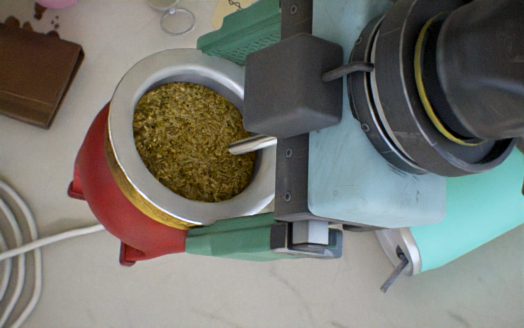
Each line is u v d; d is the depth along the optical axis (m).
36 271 0.698
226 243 0.373
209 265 0.710
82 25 0.798
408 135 0.286
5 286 0.694
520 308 0.703
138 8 0.807
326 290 0.705
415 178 0.318
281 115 0.307
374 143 0.303
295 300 0.700
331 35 0.324
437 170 0.296
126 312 0.692
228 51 0.404
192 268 0.709
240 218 0.370
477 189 0.665
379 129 0.297
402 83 0.279
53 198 0.729
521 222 0.691
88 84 0.774
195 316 0.693
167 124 0.408
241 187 0.414
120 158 0.375
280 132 0.325
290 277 0.708
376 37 0.299
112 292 0.699
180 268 0.708
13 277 0.701
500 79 0.265
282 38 0.350
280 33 0.352
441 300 0.704
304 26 0.340
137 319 0.690
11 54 0.754
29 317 0.689
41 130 0.754
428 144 0.284
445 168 0.293
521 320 0.699
